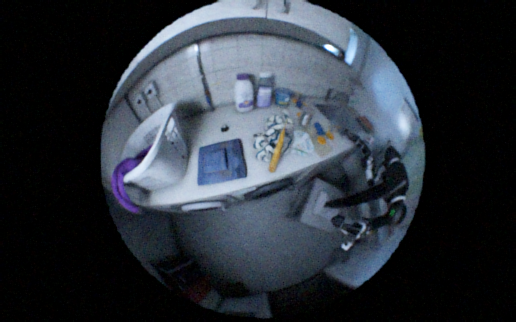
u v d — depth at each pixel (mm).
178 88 368
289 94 547
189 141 472
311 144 481
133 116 212
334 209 620
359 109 779
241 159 408
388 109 326
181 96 427
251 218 1067
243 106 556
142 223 291
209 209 852
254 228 1003
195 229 897
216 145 438
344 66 442
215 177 364
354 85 615
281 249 857
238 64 412
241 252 818
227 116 576
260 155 412
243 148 459
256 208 1134
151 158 150
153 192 298
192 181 365
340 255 541
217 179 361
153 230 409
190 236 822
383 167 246
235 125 534
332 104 798
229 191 359
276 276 606
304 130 534
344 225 160
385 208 328
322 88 714
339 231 904
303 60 447
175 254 478
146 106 277
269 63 453
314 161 440
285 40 295
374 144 699
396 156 144
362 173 968
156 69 146
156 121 291
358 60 300
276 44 324
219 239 883
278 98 595
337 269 386
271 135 440
